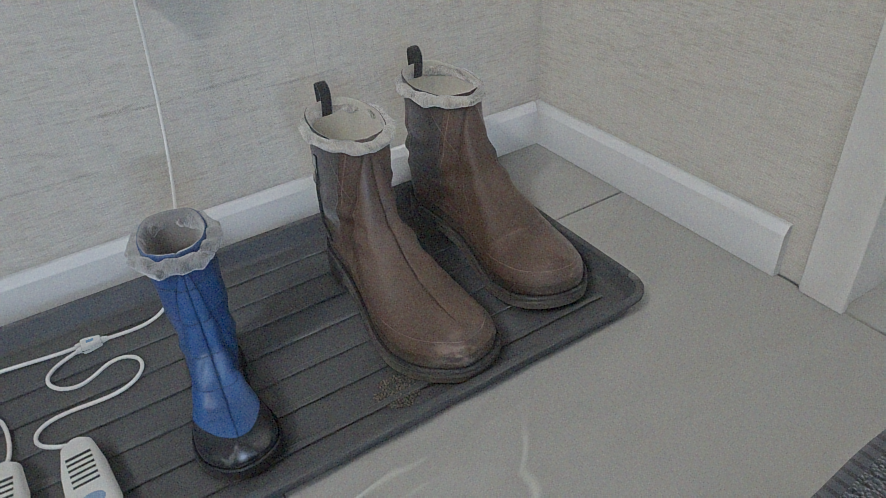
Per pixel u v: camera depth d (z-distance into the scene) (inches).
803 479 22.47
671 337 28.29
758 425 24.36
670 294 30.54
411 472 23.64
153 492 23.42
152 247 24.32
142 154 30.82
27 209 29.30
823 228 27.99
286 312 30.68
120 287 31.52
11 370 28.72
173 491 23.41
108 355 29.06
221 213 33.92
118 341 29.97
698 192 33.11
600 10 35.05
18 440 25.69
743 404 25.18
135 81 29.18
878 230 27.11
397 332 26.58
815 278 29.18
